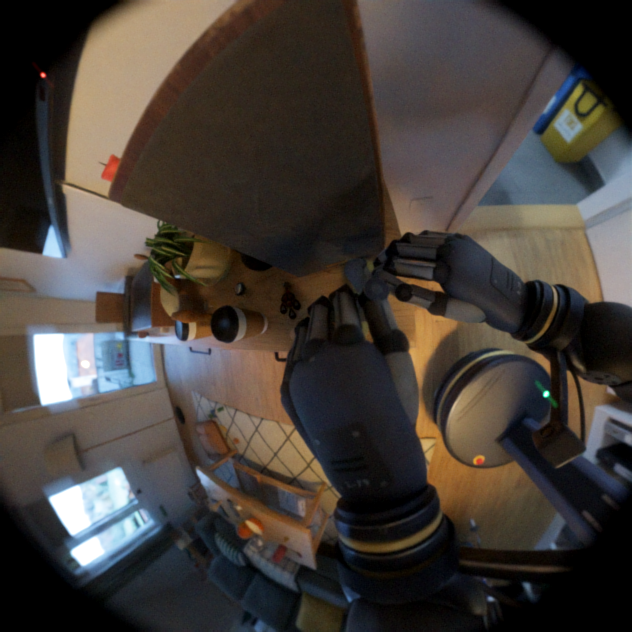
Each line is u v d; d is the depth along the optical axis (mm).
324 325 109
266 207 114
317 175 91
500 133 153
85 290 781
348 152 74
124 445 1127
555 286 63
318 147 69
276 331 338
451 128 189
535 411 300
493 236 569
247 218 121
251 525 605
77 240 319
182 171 61
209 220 109
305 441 89
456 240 109
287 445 1025
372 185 104
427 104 155
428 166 313
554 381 55
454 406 456
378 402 64
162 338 605
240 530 573
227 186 84
